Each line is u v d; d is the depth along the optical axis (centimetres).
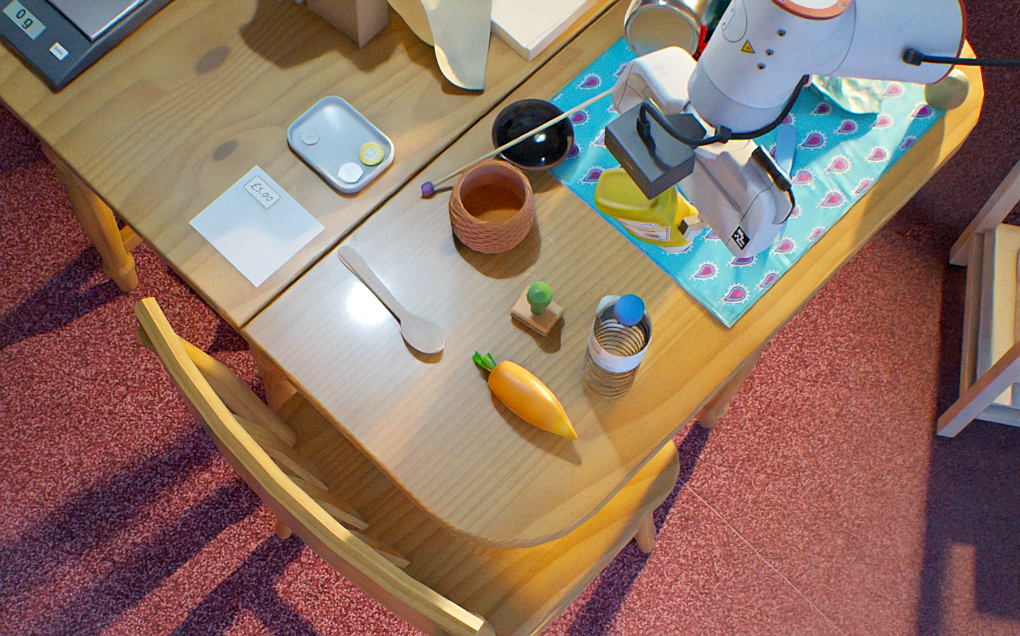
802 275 140.5
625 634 204.6
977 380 195.9
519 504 133.1
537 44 146.7
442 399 136.5
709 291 139.8
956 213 225.7
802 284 140.2
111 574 208.2
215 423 120.1
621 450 134.8
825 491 211.2
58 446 214.6
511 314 138.2
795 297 139.7
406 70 148.3
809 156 144.7
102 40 147.1
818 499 210.8
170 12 151.0
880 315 220.3
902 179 143.9
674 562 208.0
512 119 143.9
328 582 207.5
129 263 215.0
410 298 139.9
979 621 204.6
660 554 208.4
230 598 206.9
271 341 138.6
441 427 135.6
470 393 136.7
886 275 222.5
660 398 136.4
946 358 217.9
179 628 205.5
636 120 108.3
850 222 142.3
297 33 150.0
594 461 134.4
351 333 138.8
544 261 141.1
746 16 99.5
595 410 136.1
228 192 143.8
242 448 119.1
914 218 225.7
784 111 108.1
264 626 205.5
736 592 206.4
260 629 205.4
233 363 218.7
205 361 134.9
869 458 212.8
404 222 142.6
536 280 140.4
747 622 205.0
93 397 217.1
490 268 140.9
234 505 211.4
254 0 151.4
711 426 213.0
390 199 143.5
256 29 150.2
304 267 141.1
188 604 206.6
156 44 149.7
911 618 204.9
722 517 210.2
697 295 139.7
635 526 164.1
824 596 206.1
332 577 207.7
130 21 148.2
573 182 143.9
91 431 215.3
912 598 205.8
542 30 147.1
